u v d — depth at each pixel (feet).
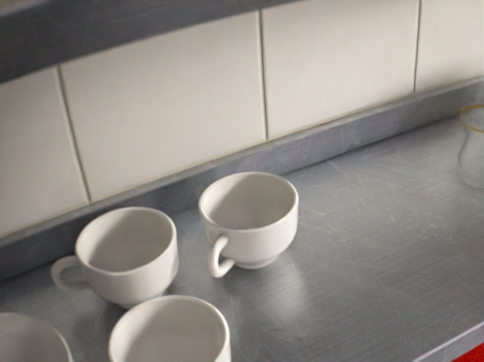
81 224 1.972
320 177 2.351
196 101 2.038
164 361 1.645
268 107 2.216
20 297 1.849
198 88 2.016
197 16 0.846
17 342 1.512
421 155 2.473
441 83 2.634
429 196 2.272
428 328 1.799
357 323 1.811
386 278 1.952
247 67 2.078
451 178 2.359
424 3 2.347
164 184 2.087
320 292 1.903
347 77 2.340
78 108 1.809
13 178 1.795
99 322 1.786
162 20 0.819
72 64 1.723
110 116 1.887
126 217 1.885
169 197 2.121
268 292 1.900
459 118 2.700
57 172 1.877
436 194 2.281
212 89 2.048
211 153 2.183
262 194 2.059
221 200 2.019
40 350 1.493
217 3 0.852
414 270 1.981
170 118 2.016
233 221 2.061
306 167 2.399
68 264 1.719
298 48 2.150
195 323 1.638
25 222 1.896
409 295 1.898
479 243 2.081
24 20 0.707
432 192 2.290
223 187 2.003
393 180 2.342
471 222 2.164
